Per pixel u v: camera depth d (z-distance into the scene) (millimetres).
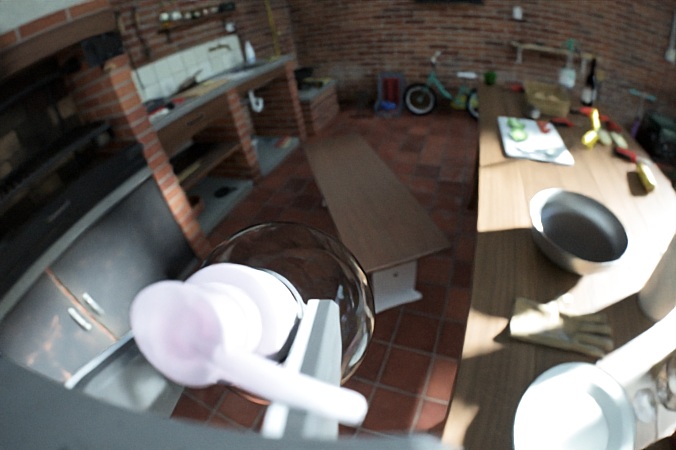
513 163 897
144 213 1419
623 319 414
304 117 3017
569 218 628
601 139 930
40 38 700
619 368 347
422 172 2287
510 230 672
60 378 983
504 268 590
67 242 1033
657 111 1933
